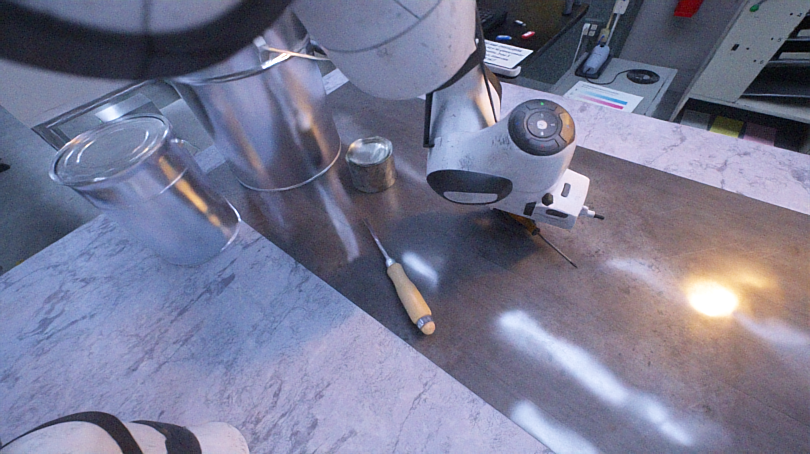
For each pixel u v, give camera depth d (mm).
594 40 2232
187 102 604
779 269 508
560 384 437
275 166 692
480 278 552
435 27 175
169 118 2441
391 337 503
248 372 491
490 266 565
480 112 387
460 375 457
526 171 348
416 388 453
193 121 2374
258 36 85
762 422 390
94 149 498
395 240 622
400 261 591
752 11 1461
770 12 1471
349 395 456
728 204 596
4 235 2127
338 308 544
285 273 601
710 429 390
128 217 511
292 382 476
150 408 473
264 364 497
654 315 483
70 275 651
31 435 250
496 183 372
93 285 629
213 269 624
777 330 452
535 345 473
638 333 469
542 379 444
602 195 641
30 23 52
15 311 609
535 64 2598
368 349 495
